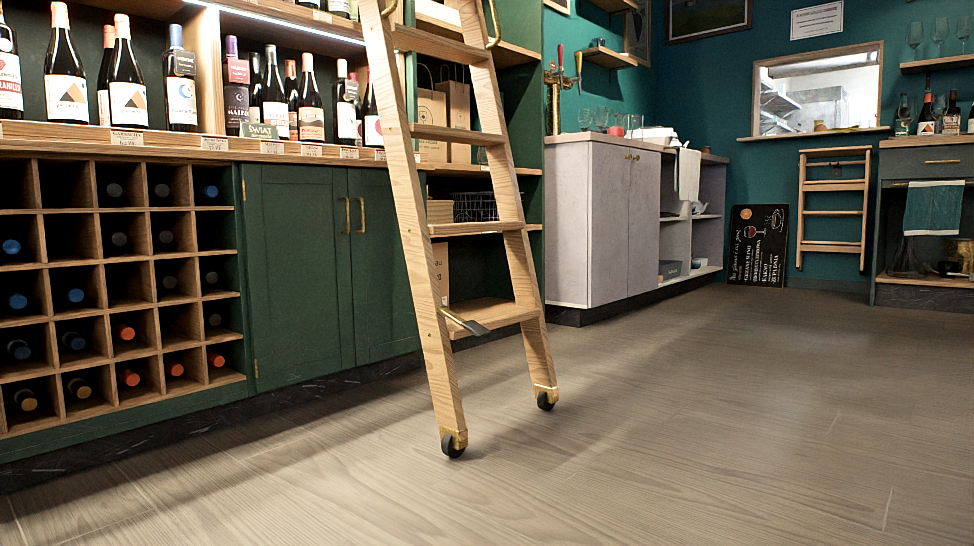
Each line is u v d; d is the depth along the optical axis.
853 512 0.973
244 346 1.408
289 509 1.027
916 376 1.727
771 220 3.655
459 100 2.269
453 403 1.207
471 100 2.390
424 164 1.772
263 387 1.430
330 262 1.565
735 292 3.476
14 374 1.067
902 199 3.167
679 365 1.917
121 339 1.364
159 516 1.002
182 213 1.326
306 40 1.787
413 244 1.239
